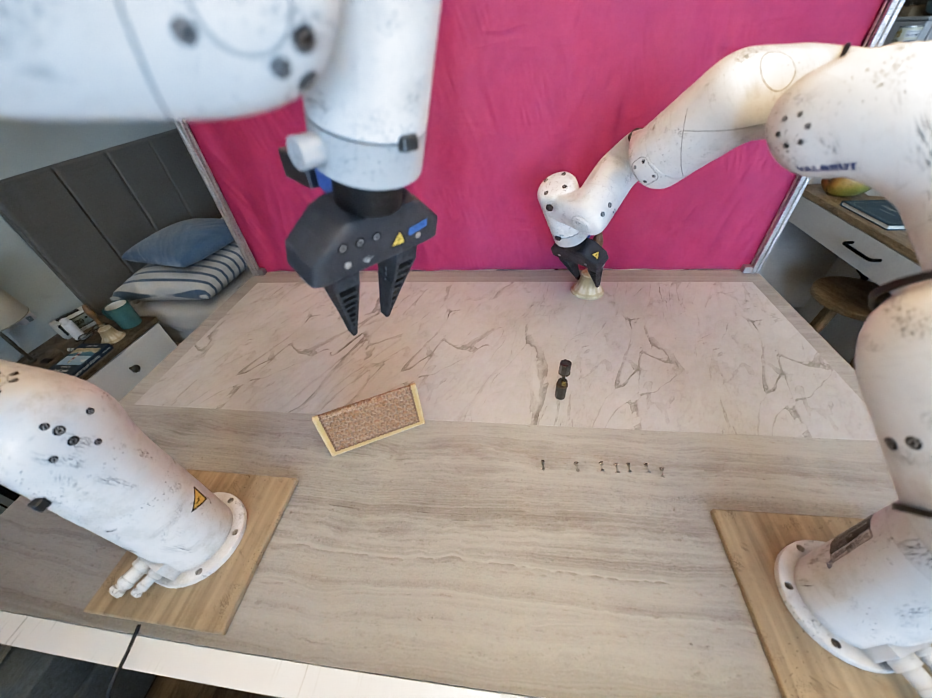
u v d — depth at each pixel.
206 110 0.116
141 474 0.361
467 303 0.892
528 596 0.421
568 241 0.710
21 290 1.315
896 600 0.296
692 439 0.562
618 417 0.603
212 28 0.098
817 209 1.322
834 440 0.542
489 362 0.726
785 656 0.356
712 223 0.858
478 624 0.404
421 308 0.890
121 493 0.347
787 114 0.269
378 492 0.533
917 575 0.277
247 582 0.446
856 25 0.604
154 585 0.447
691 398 0.622
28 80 0.089
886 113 0.224
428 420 0.628
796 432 0.556
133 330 1.395
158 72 0.100
